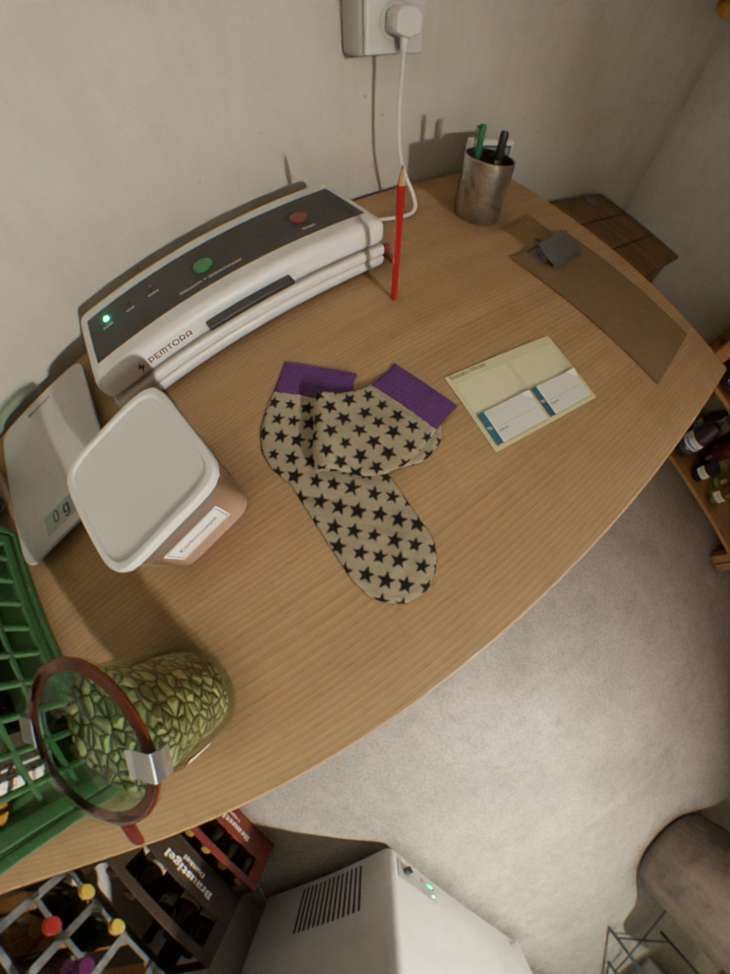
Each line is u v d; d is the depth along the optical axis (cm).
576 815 88.8
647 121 47.0
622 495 31.6
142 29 9.8
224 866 64.1
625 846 81.7
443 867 84.5
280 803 91.8
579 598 111.6
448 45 22.8
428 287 37.9
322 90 24.8
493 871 83.0
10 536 27.6
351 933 49.0
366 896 63.1
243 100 21.8
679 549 116.0
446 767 96.7
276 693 26.7
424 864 85.1
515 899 77.7
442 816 91.3
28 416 31.5
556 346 36.0
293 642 27.9
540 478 31.9
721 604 109.5
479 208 39.1
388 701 26.8
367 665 27.6
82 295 30.5
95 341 27.3
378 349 35.3
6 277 20.5
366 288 37.7
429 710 102.1
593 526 30.8
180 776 24.0
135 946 27.1
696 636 106.4
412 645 28.0
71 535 29.7
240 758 25.0
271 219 31.5
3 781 12.5
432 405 33.3
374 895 62.4
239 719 26.0
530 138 45.6
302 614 28.6
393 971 33.6
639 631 108.0
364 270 37.2
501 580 29.5
